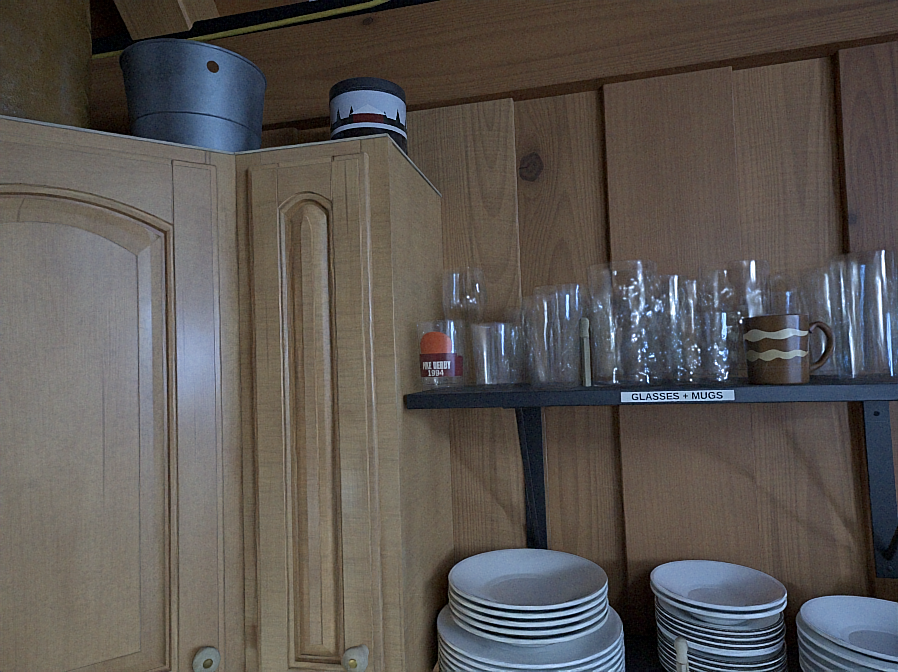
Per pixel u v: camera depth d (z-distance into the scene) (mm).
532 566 943
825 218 950
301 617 769
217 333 787
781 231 964
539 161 1055
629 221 1000
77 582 687
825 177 952
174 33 1186
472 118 1067
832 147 952
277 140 1152
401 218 830
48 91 781
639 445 983
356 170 764
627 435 988
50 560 675
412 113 1093
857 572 924
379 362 769
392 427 762
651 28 973
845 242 936
